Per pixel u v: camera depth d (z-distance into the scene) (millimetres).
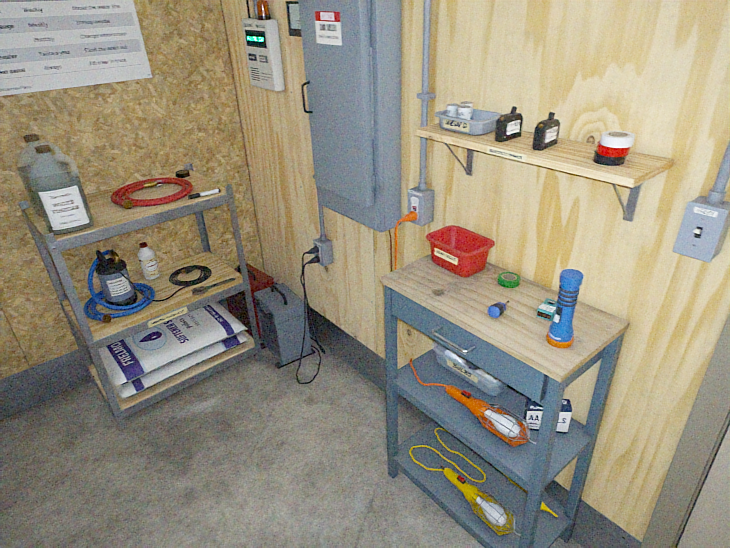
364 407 2332
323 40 1637
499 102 1381
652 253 1210
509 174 1437
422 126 1581
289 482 2003
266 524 1855
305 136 2166
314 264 2506
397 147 1722
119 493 1999
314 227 2378
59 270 1872
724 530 1331
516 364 1251
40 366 2392
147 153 2341
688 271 1164
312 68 1733
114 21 2075
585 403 1519
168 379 2404
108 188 2291
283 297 2481
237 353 2549
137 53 2167
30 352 2342
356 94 1607
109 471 2090
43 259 2191
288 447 2151
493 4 1299
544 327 1305
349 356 2559
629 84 1121
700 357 1213
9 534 1879
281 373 2557
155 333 2465
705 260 1076
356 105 1624
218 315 2576
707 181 1073
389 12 1503
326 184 1919
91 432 2277
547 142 1202
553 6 1187
